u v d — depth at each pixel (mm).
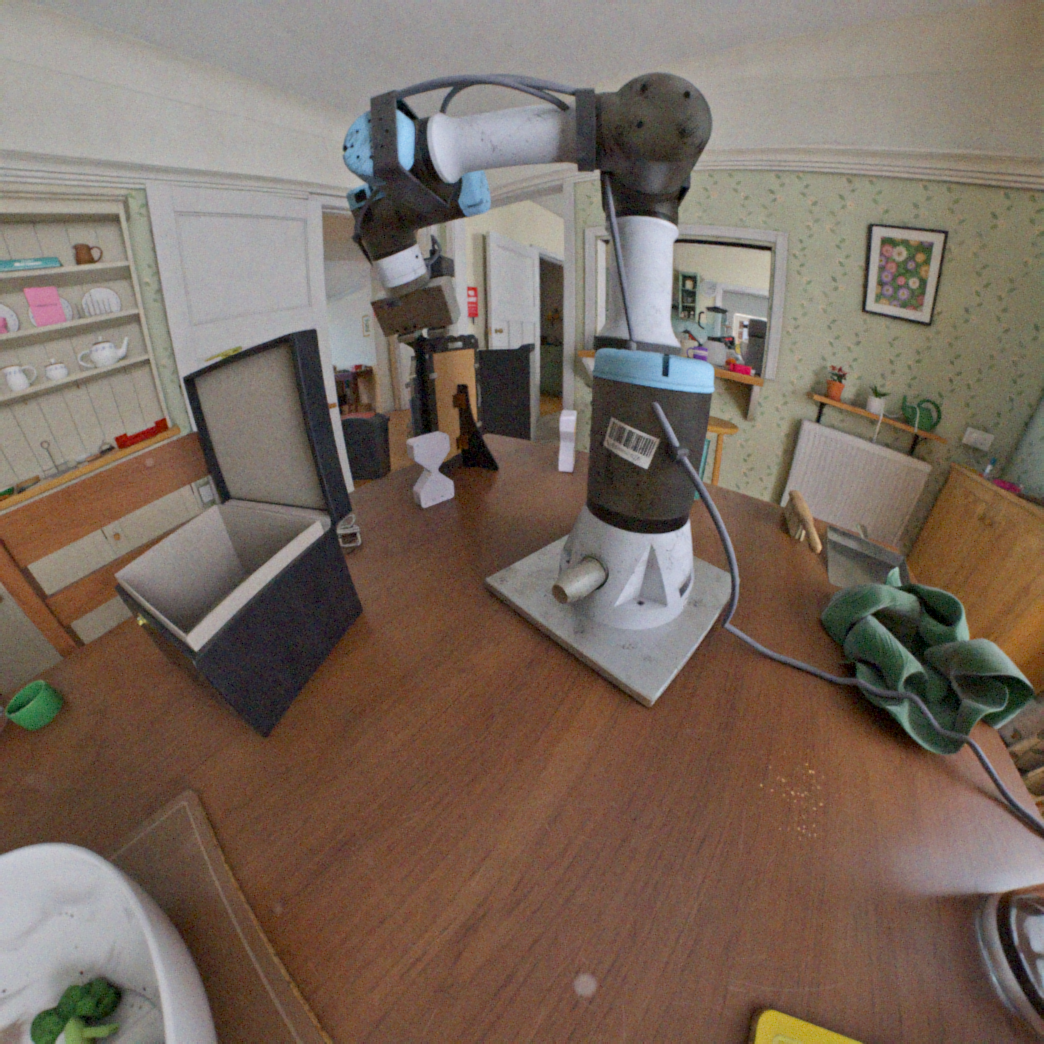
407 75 786
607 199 195
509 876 127
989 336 586
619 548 255
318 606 245
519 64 777
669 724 206
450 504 493
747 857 116
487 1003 69
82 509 230
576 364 2052
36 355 514
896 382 970
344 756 184
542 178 1421
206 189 729
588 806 162
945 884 61
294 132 903
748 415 1529
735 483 1799
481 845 143
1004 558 532
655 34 550
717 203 1078
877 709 170
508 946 93
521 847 142
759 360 1544
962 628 159
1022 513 478
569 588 245
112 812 99
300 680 223
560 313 5138
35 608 182
